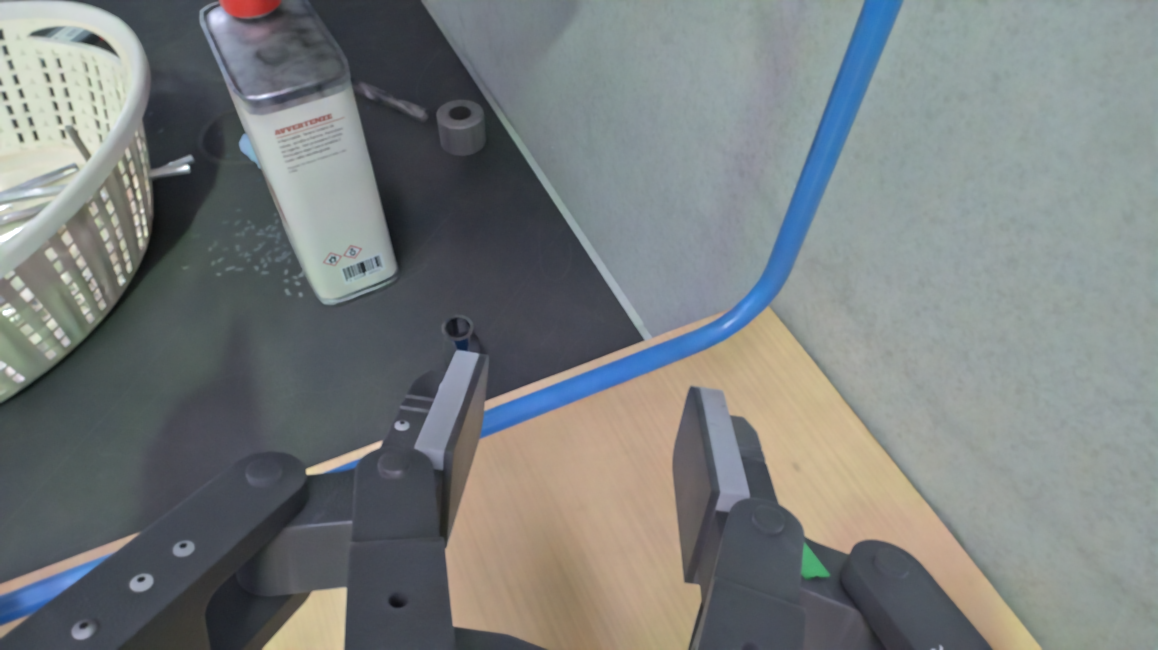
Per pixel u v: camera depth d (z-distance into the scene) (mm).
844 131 214
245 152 559
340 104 382
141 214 491
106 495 403
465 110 593
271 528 97
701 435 130
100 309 467
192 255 519
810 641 107
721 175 346
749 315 283
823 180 230
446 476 118
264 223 541
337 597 251
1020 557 247
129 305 489
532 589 255
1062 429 214
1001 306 220
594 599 253
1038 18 179
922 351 260
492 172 585
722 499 117
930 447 272
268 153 384
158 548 88
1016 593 254
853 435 298
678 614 251
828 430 299
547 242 538
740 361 320
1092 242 186
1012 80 192
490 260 525
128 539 260
